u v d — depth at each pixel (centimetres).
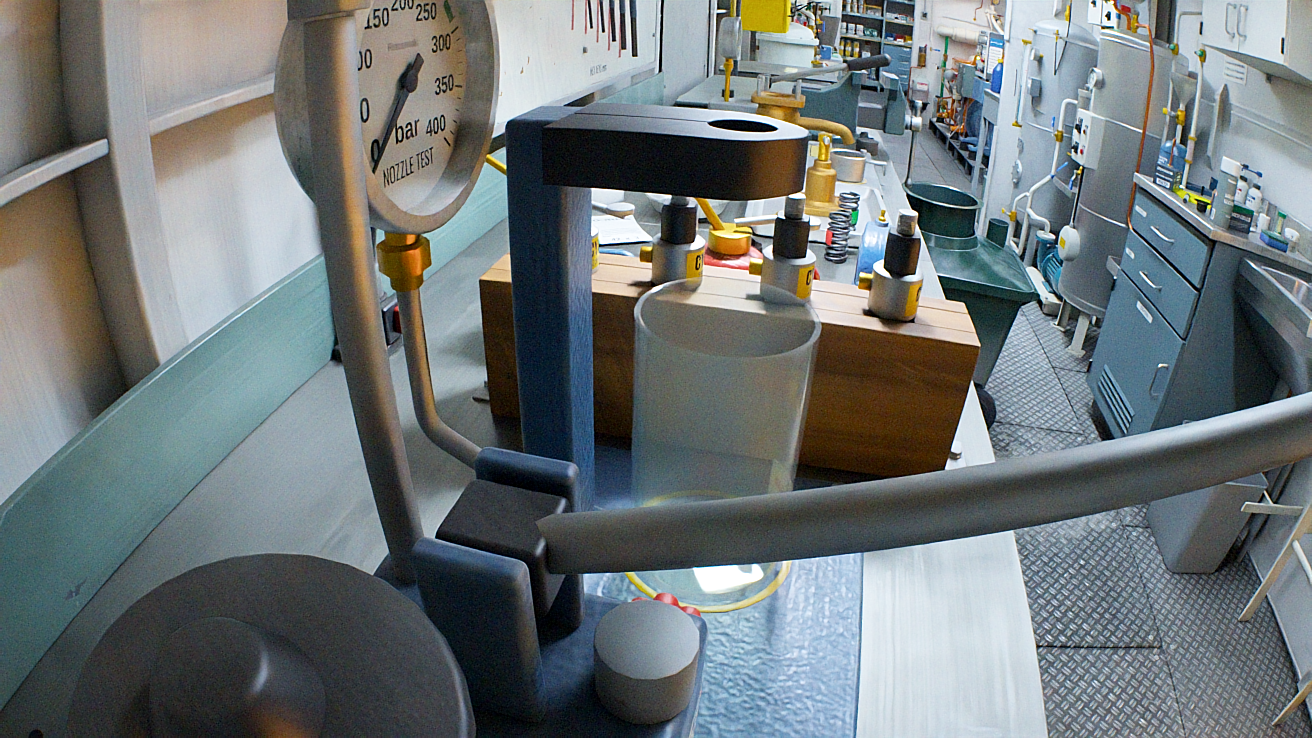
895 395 46.8
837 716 31.0
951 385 45.3
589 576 39.6
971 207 189.7
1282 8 99.4
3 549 26.1
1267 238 131.7
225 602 12.2
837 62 430.1
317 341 60.2
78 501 33.2
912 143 157.5
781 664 34.1
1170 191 168.1
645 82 165.8
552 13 96.6
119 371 44.3
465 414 56.0
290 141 19.0
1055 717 116.6
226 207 54.7
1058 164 313.5
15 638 26.1
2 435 32.0
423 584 16.0
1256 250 131.9
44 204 33.8
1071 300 255.5
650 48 158.0
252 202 58.2
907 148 609.6
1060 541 165.2
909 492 14.0
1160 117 198.4
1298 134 129.3
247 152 55.9
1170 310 161.0
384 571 23.1
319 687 10.6
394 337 63.6
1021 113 326.6
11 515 27.1
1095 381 214.0
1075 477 12.6
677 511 16.0
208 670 9.2
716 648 35.2
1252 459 10.8
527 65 91.9
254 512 43.9
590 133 27.8
